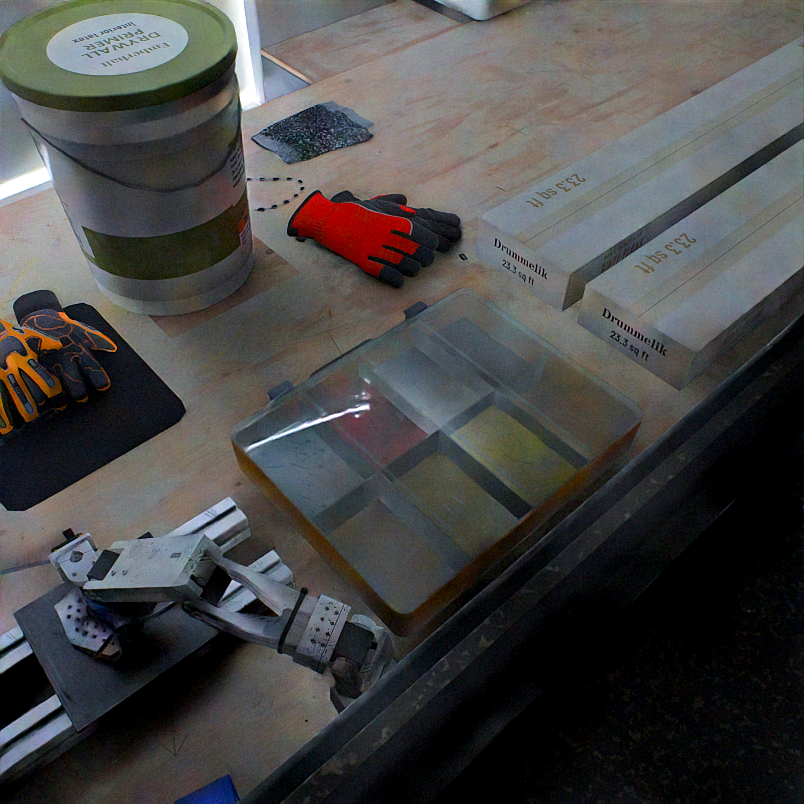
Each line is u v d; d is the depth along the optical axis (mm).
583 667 149
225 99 1030
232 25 1040
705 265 1180
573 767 137
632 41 1851
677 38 1864
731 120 1463
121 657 799
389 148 1528
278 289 1249
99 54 992
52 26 1044
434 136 1560
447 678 111
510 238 1223
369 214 1294
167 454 1029
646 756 138
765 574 162
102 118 941
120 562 701
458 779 135
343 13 1903
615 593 136
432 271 1284
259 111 1615
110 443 1036
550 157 1515
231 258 1193
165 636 815
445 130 1575
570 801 133
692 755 138
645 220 1253
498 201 1416
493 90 1686
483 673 112
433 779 120
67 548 793
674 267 1176
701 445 140
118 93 917
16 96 977
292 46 1810
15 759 739
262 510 974
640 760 138
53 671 789
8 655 805
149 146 978
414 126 1584
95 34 1029
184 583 630
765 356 155
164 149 993
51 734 754
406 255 1261
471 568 866
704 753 139
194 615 658
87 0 1090
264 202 1404
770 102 1510
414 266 1248
